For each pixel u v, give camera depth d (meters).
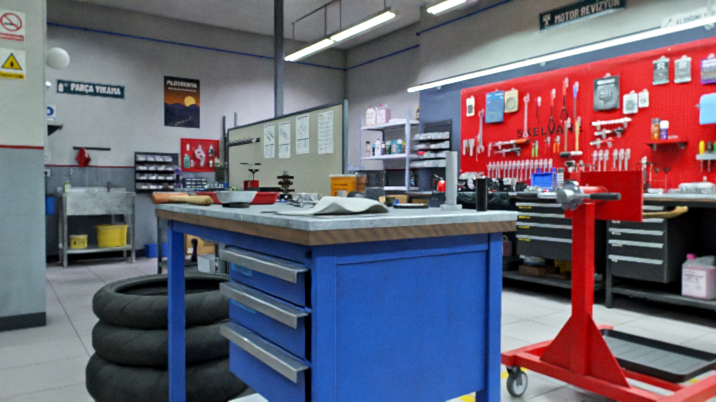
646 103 4.366
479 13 5.940
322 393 0.861
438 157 6.465
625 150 4.581
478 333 1.088
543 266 4.686
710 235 4.043
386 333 0.948
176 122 7.307
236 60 7.792
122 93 6.899
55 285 5.002
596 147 4.765
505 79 5.649
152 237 7.159
